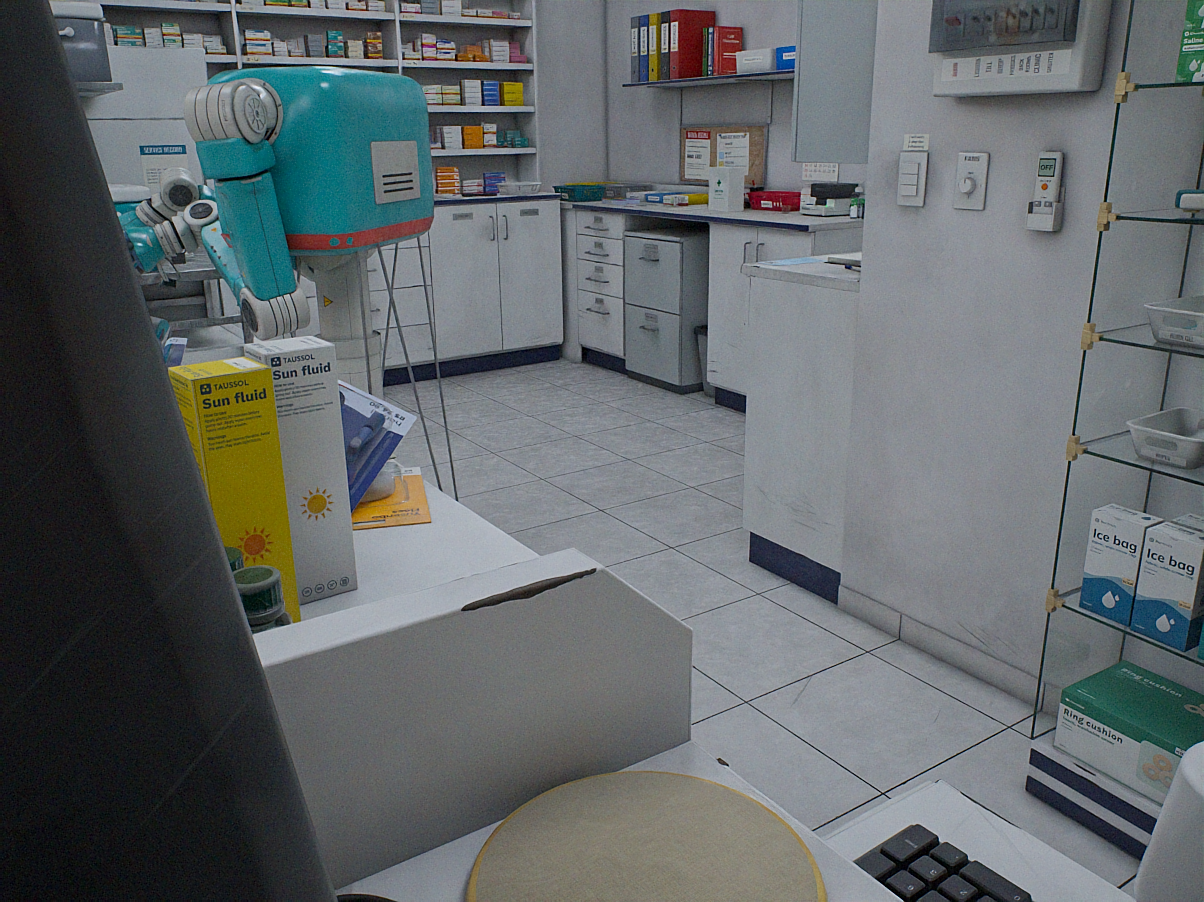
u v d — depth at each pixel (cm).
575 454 409.8
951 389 230.5
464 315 535.1
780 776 203.3
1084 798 186.0
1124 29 183.9
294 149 158.2
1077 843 183.0
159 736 7.4
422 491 75.8
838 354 258.8
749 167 507.4
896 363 242.7
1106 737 180.8
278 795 8.2
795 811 192.8
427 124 190.5
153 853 7.6
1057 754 189.3
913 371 238.8
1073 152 196.1
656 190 574.1
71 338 6.4
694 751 52.1
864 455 256.9
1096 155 192.4
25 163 6.0
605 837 43.9
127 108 332.2
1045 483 214.5
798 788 199.5
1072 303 202.0
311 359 54.7
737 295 447.2
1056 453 211.0
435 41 514.0
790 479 282.9
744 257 433.2
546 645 46.1
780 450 284.2
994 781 200.7
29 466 6.4
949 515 237.6
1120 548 172.4
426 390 516.8
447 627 42.8
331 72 157.7
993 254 215.1
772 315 276.9
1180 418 176.3
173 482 7.1
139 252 176.0
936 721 221.3
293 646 39.9
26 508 6.5
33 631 6.7
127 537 6.9
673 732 52.3
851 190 435.3
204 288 356.6
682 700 52.1
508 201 532.4
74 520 6.7
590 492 366.1
